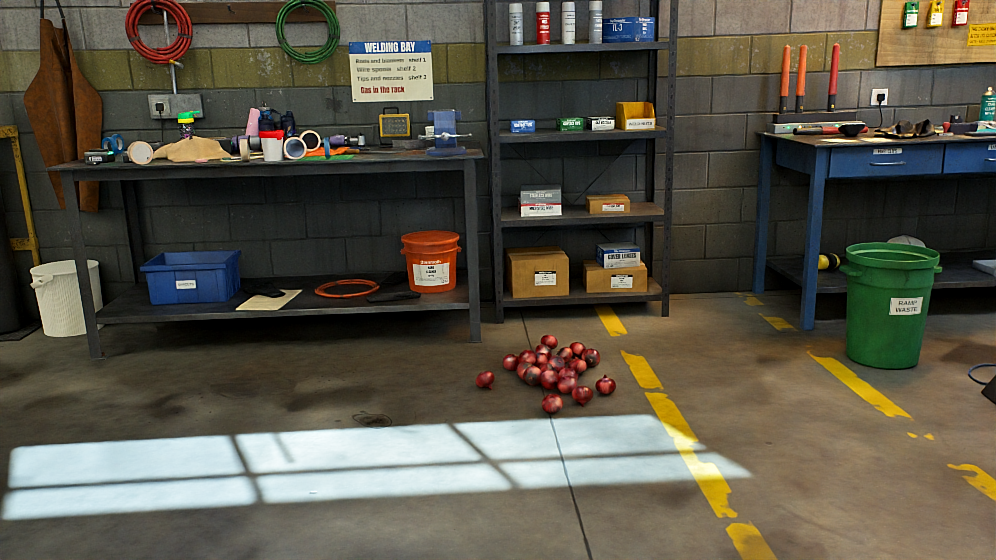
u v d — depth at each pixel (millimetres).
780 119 4317
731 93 4410
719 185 4534
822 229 4634
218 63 4218
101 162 3763
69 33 4143
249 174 3701
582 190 4495
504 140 4007
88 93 4161
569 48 3915
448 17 4226
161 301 4009
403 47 4245
